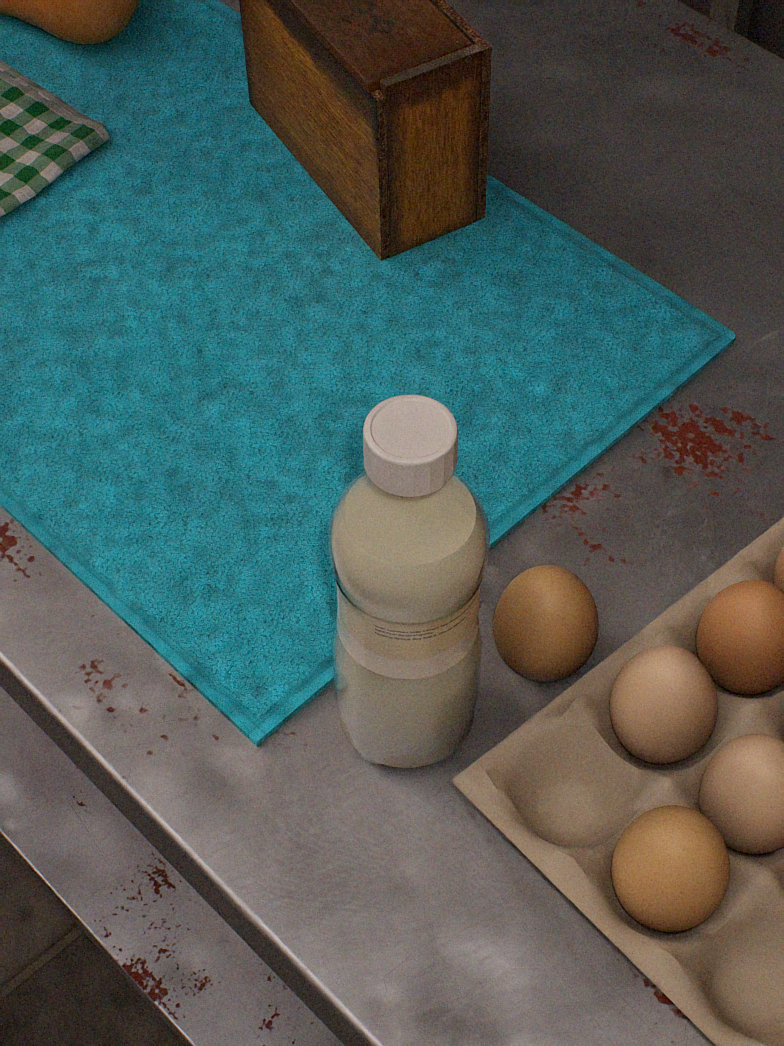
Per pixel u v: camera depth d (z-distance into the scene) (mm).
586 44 941
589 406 771
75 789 1262
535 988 605
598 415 767
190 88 916
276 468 751
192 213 855
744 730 639
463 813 649
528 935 618
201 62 930
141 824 669
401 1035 596
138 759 666
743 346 798
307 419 768
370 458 538
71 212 857
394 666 601
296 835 644
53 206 860
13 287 824
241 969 1173
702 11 1185
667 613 673
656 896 581
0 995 1395
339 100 789
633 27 950
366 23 775
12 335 804
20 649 699
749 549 692
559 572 651
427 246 837
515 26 952
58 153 870
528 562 722
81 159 882
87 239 844
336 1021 612
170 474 750
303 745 669
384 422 542
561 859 605
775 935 600
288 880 633
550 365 787
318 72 798
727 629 642
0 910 1439
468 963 612
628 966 610
